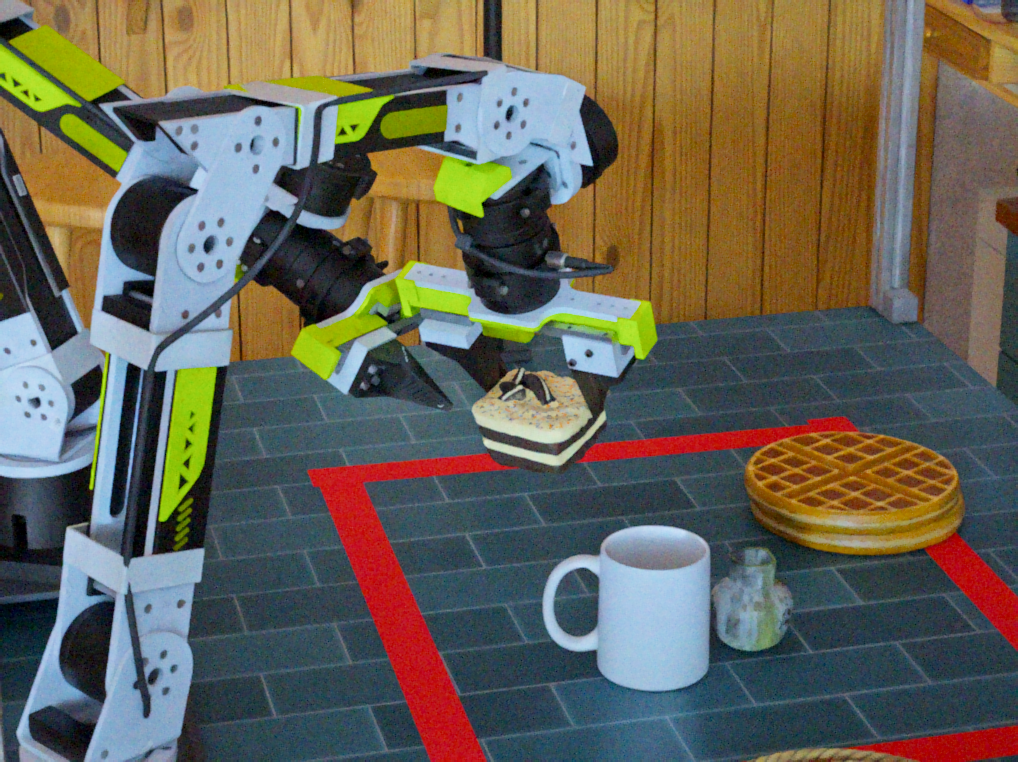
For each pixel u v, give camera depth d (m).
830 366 2.432
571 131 1.647
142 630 1.496
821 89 4.143
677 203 4.155
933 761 1.730
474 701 1.811
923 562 2.025
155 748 1.537
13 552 1.948
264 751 1.745
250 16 3.878
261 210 1.813
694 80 4.085
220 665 1.863
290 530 2.084
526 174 1.644
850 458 2.128
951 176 4.168
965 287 4.151
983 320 3.862
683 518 2.105
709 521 2.099
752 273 4.231
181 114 1.441
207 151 1.436
